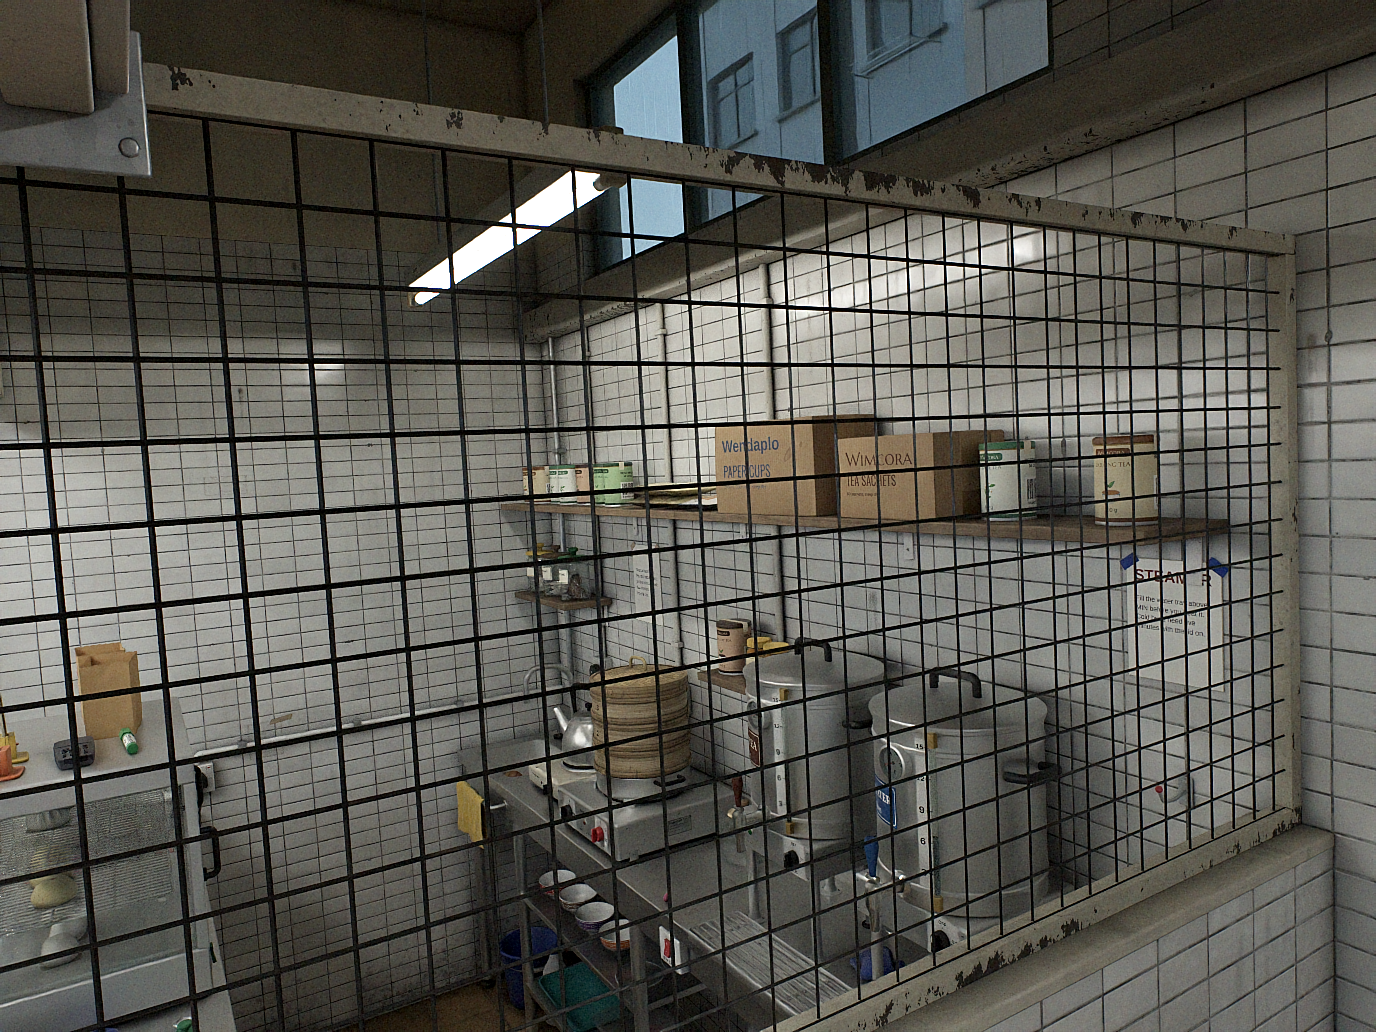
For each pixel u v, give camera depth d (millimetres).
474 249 2200
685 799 2406
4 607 2605
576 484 2899
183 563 2831
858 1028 863
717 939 1855
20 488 2616
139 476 2765
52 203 2637
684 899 2082
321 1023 3076
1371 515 1179
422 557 3208
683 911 2027
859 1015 864
